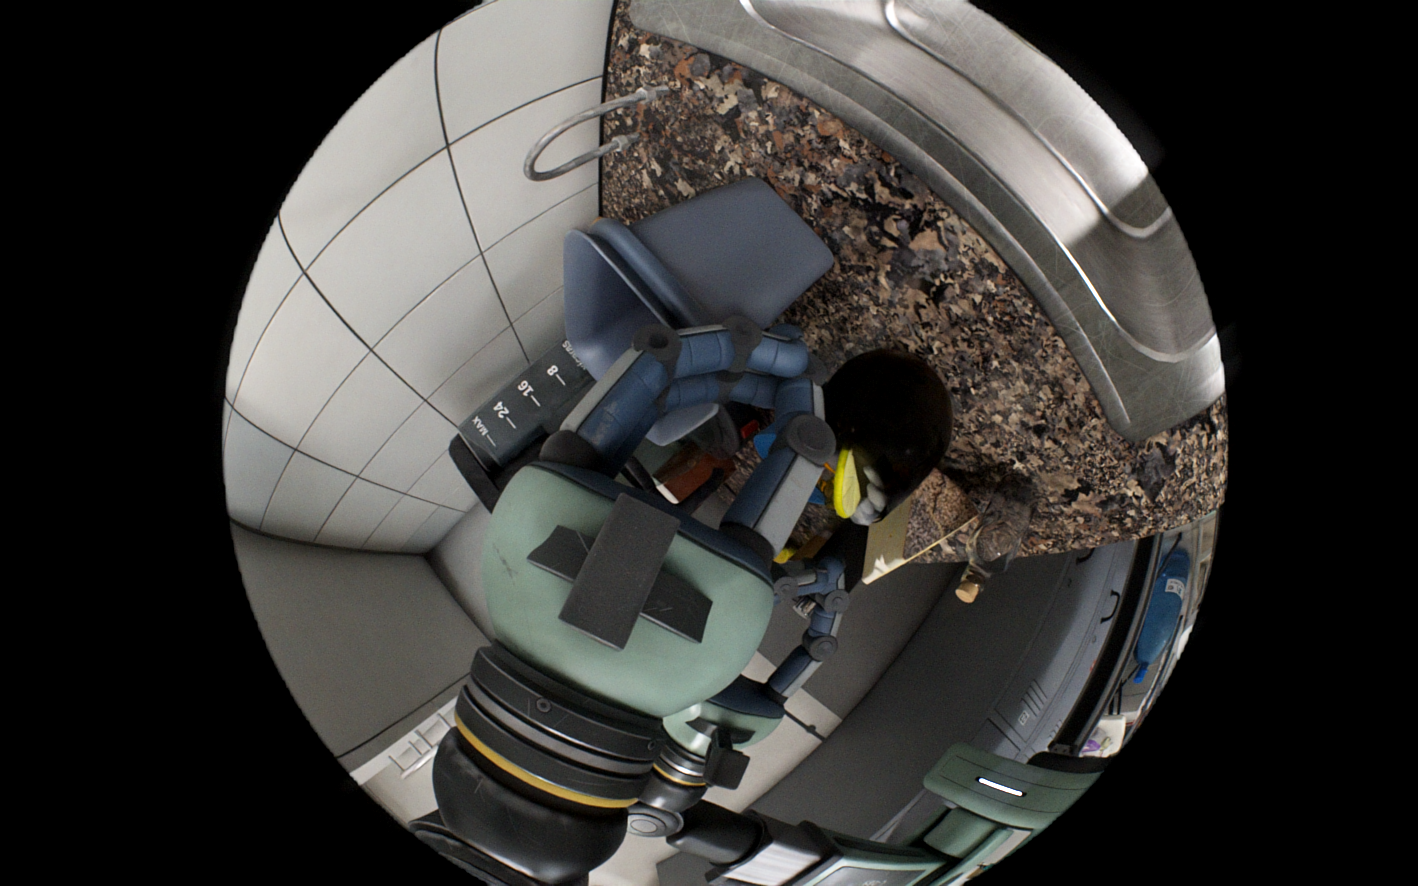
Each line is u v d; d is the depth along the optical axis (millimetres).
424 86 121
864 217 223
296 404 220
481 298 397
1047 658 590
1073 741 340
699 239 220
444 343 397
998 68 146
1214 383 64
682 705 98
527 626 87
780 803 698
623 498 88
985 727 527
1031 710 552
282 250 104
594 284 268
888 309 264
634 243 193
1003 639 663
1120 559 718
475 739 67
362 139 112
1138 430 145
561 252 452
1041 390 204
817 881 201
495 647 89
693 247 217
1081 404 181
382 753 198
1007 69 139
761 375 181
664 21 166
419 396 421
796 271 241
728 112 222
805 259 246
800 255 246
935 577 1015
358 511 428
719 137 246
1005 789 258
